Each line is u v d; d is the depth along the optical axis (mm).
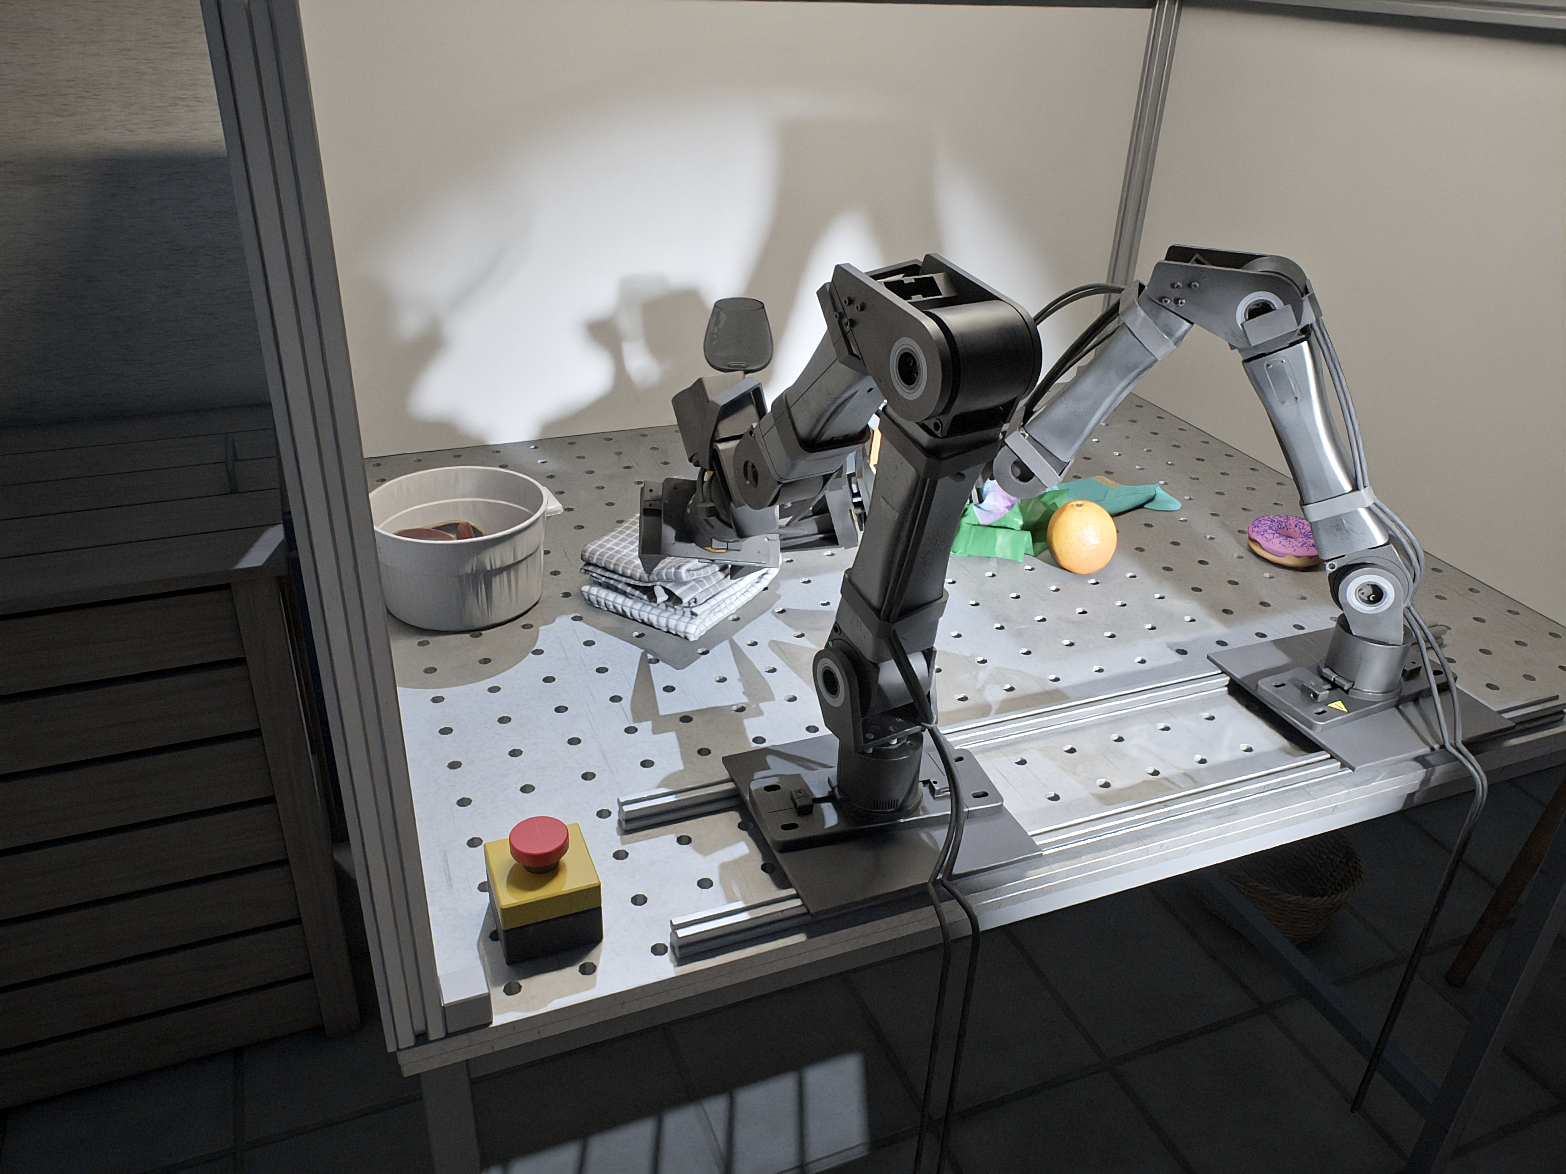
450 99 1394
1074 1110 1714
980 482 1155
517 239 1496
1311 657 1152
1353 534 1022
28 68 1551
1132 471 1610
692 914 831
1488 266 1296
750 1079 1740
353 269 1440
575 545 1358
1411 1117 1725
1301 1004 1903
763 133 1552
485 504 1292
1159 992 1913
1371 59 1393
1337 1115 1724
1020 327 710
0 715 1381
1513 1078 1792
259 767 1537
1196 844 968
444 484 1277
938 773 955
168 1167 1585
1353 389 1489
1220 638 1230
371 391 1515
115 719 1435
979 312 707
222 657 1450
